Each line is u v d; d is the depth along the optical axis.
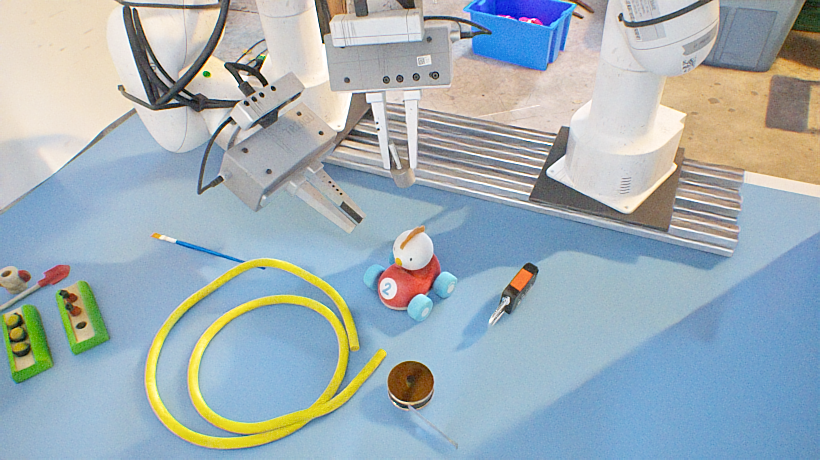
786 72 2.678
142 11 0.583
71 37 0.930
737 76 2.676
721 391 0.615
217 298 0.741
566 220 0.806
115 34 0.582
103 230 0.842
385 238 0.800
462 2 3.378
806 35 2.902
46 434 0.622
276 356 0.675
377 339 0.684
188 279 0.767
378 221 0.824
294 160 0.686
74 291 0.739
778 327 0.666
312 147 0.706
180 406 0.637
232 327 0.708
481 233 0.797
